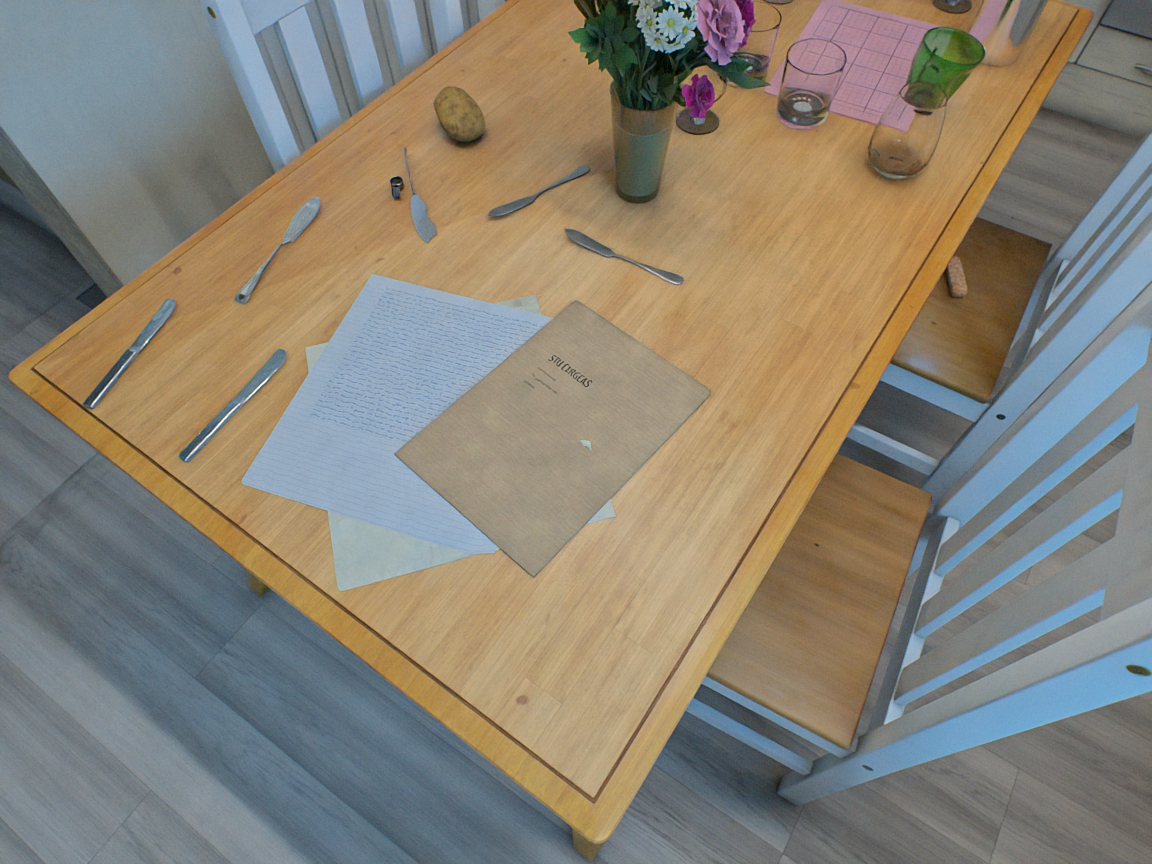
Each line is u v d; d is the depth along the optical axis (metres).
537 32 1.223
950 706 0.702
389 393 0.843
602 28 0.761
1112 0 2.033
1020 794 1.292
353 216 0.998
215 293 0.928
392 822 1.281
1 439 1.702
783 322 0.892
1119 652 0.480
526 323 0.894
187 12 1.373
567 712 0.660
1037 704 0.587
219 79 1.491
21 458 1.674
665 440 0.803
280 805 1.297
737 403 0.831
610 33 0.748
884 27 1.214
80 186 1.357
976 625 0.781
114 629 1.465
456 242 0.970
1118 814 1.274
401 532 0.752
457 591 0.720
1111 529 1.552
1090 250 1.202
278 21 0.985
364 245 0.969
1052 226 2.023
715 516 0.758
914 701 1.375
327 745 1.347
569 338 0.878
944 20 1.227
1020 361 1.239
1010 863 1.238
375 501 0.771
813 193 1.011
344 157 1.062
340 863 1.249
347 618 0.710
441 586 0.723
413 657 0.687
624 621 0.702
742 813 1.282
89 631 1.464
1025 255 1.347
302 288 0.930
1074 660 0.524
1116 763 1.316
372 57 1.141
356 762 1.332
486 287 0.927
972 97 1.118
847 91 1.125
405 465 0.793
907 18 1.227
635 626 0.700
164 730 1.364
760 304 0.907
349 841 1.266
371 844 1.264
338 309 0.911
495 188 1.024
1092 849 1.247
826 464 0.797
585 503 0.764
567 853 1.253
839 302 0.908
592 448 0.799
